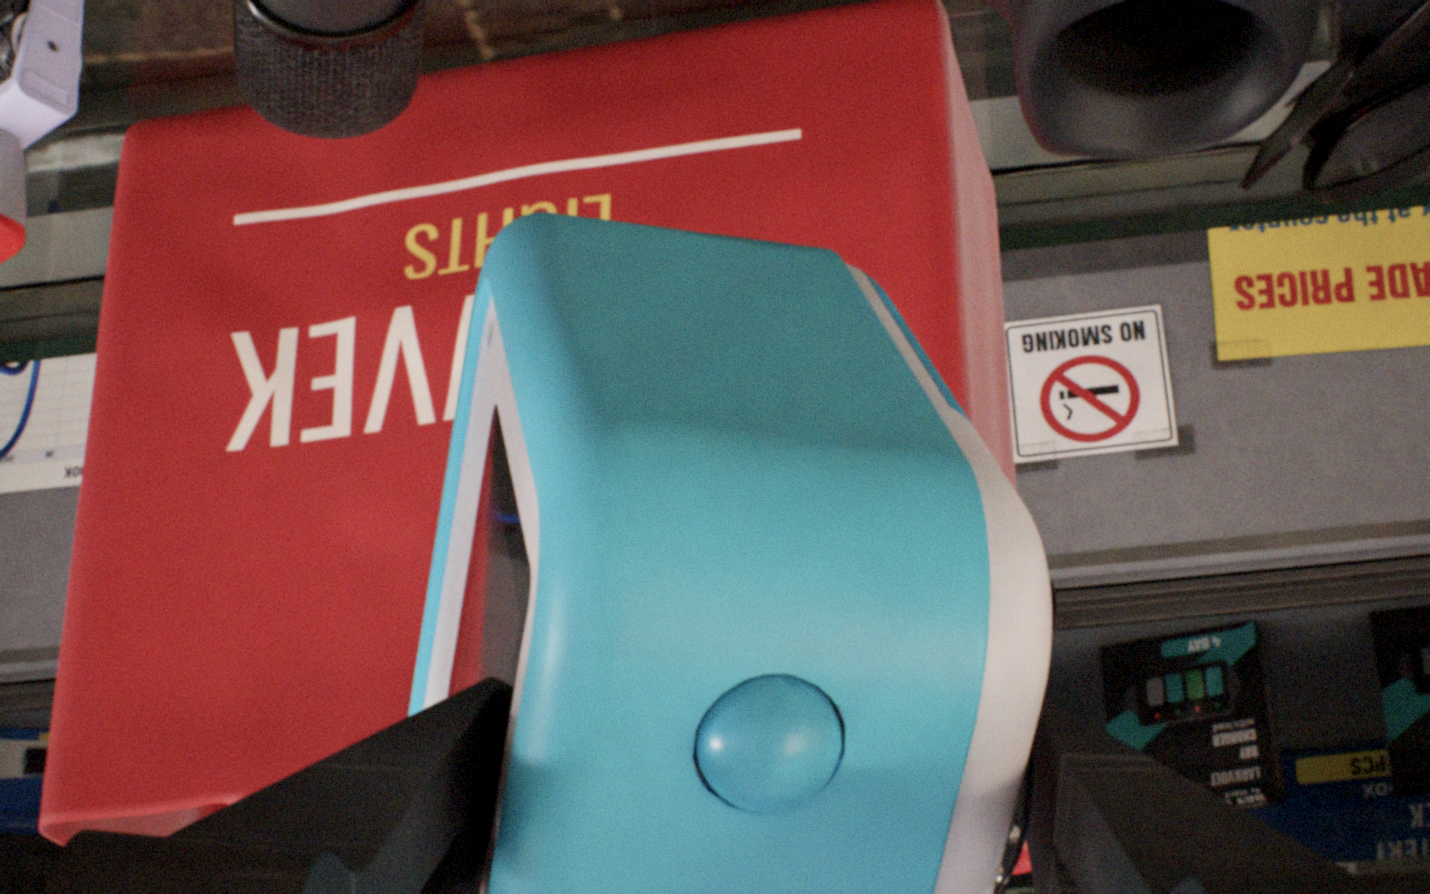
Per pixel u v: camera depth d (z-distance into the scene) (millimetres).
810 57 702
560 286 263
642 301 263
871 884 231
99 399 704
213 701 653
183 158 739
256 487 680
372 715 637
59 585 1999
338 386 688
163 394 698
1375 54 681
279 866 189
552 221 283
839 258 291
